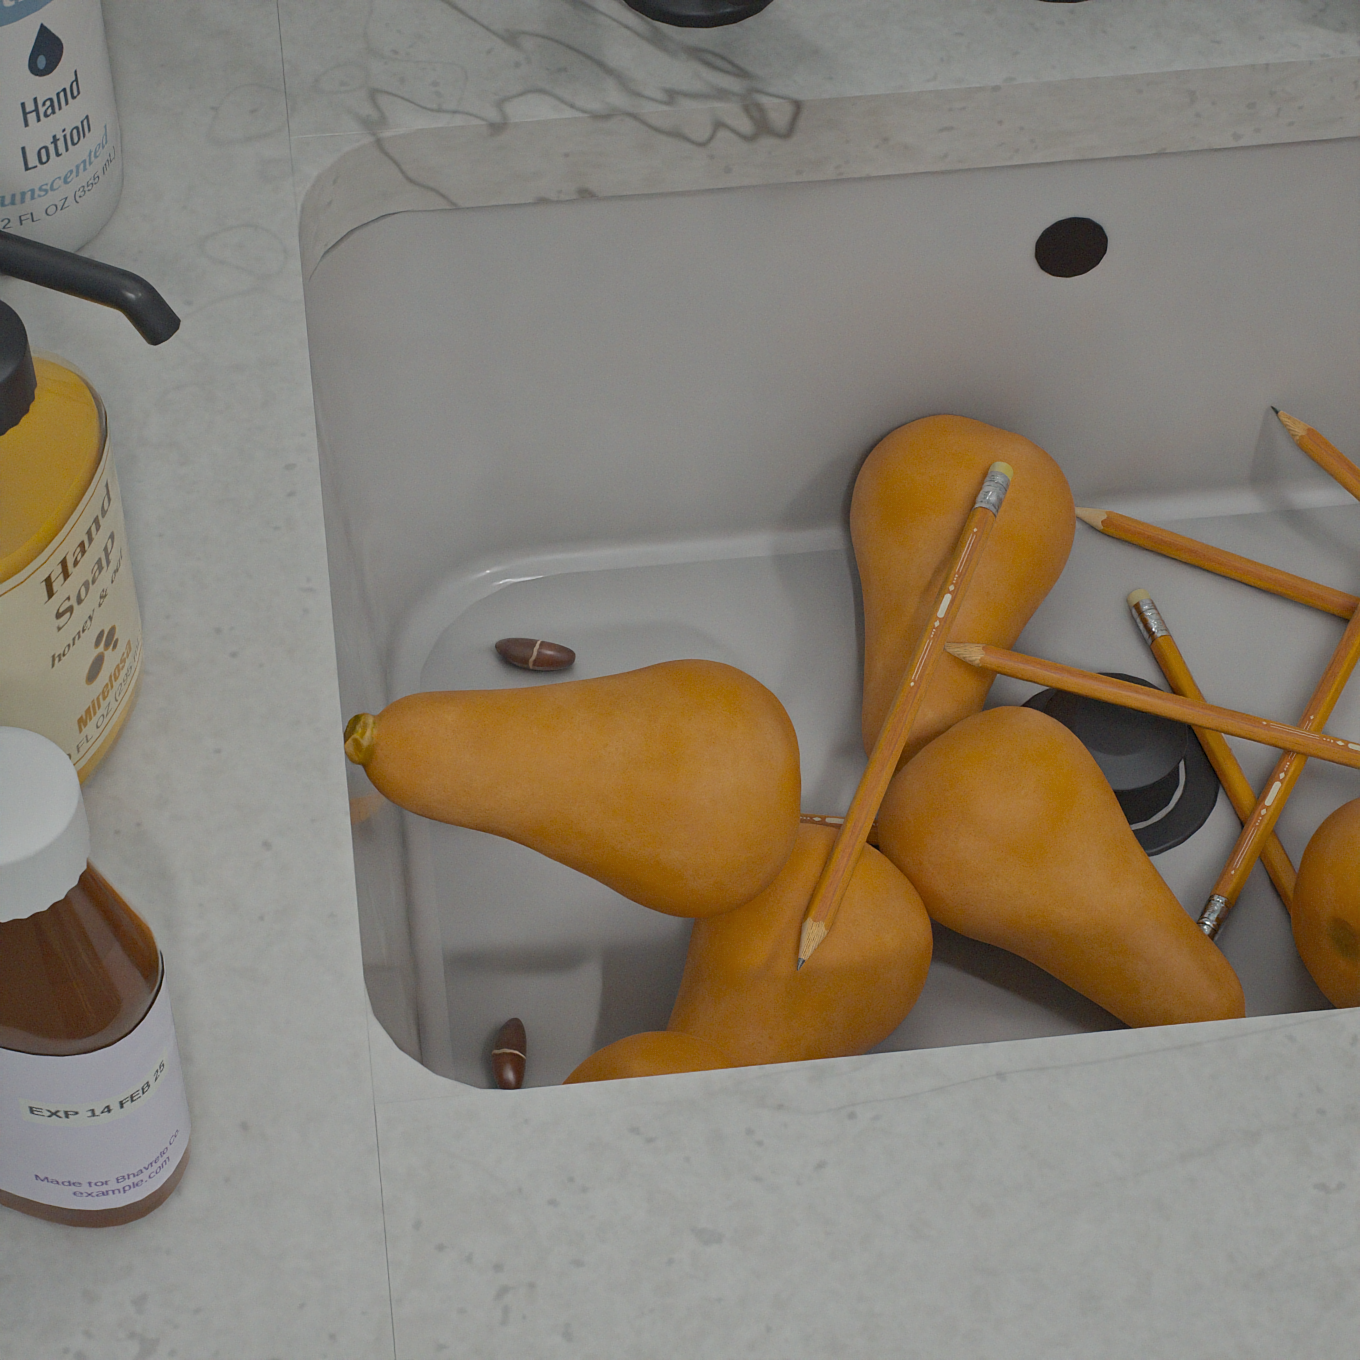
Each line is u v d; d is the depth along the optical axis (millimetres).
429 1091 846
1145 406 1152
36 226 982
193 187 1018
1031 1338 811
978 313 1117
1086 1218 829
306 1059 850
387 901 1023
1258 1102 849
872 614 1109
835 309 1109
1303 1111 847
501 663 1138
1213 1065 854
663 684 982
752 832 973
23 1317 810
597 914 1083
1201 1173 837
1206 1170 837
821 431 1142
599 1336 809
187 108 1036
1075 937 1034
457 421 1118
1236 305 1128
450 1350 807
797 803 986
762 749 974
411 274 1076
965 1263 822
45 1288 814
